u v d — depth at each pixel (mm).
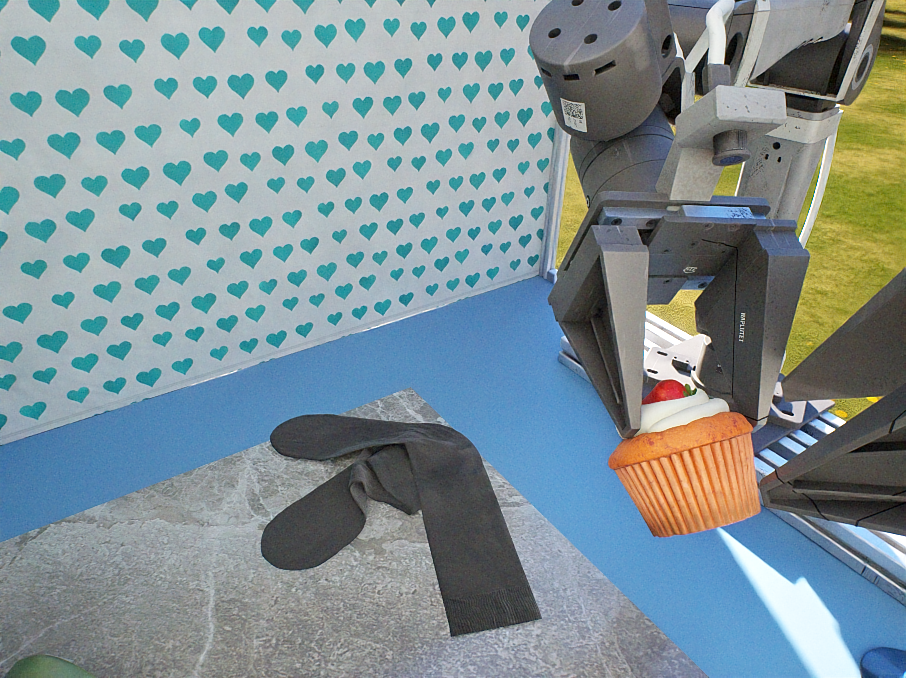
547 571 641
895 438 258
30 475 736
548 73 356
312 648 569
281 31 740
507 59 927
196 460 761
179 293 812
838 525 654
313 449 773
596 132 375
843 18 535
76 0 626
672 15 422
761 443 740
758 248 353
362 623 590
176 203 761
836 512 277
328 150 837
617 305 329
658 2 350
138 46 670
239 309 868
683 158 340
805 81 598
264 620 590
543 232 1127
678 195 351
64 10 624
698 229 351
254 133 775
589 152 406
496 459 774
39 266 711
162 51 684
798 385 354
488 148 980
